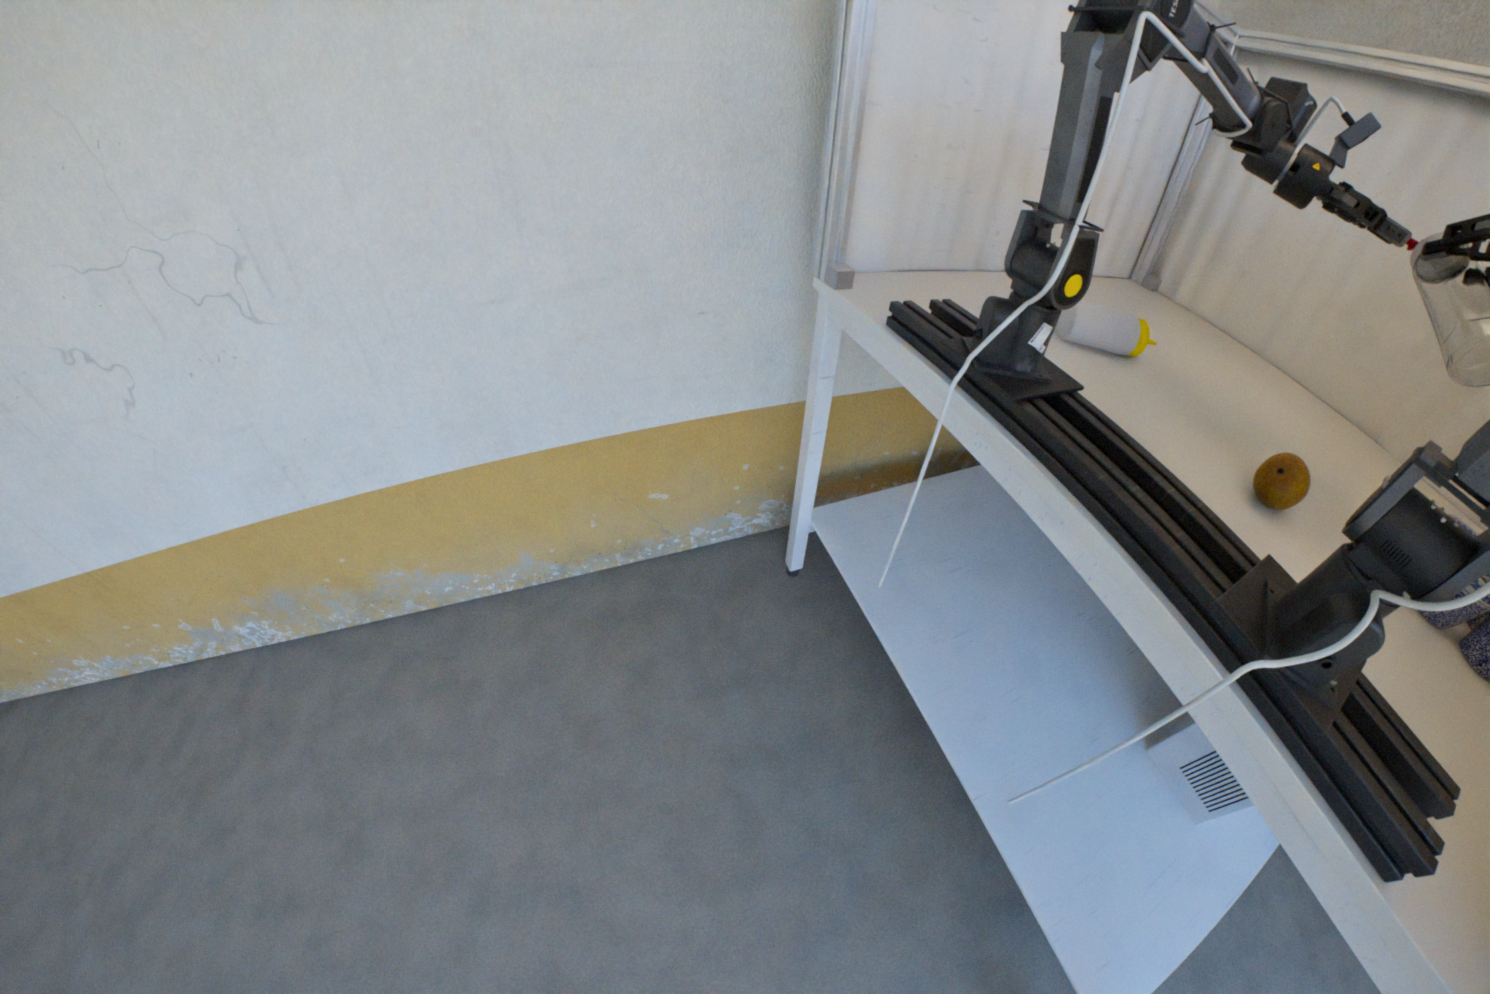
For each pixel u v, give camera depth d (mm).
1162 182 907
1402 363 564
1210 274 921
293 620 1104
